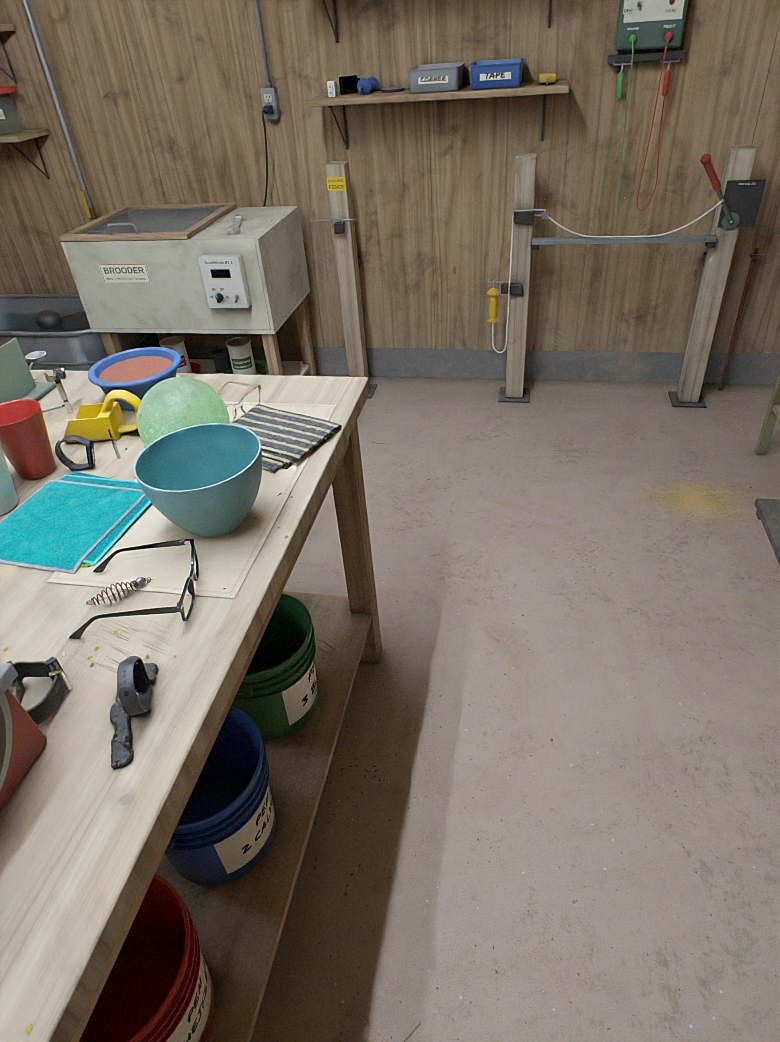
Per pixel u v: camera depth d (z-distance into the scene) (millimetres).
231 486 918
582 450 2695
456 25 2448
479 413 2995
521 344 2914
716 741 1616
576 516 2354
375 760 1633
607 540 2239
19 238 3272
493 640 1918
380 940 1315
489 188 2756
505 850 1439
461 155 2702
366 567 1657
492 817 1500
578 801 1517
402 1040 1185
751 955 1255
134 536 1022
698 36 2342
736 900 1332
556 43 2427
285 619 1532
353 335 3032
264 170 2874
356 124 2703
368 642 1826
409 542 2297
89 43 2702
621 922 1313
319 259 3064
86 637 858
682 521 2294
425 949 1297
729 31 2319
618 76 2398
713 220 2678
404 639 1943
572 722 1684
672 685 1755
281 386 1414
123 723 736
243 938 1150
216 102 2748
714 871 1378
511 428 2871
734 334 2863
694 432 2751
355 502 1537
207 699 767
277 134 2779
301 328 3052
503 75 2330
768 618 1919
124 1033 1043
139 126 2859
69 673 811
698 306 2705
